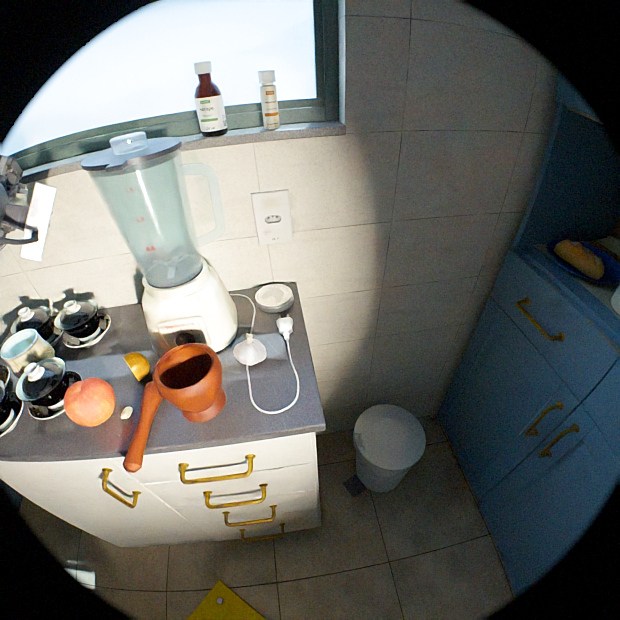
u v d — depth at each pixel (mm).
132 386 564
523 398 775
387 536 1050
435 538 1030
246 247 710
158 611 866
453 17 451
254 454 559
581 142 581
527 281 715
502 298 817
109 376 584
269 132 545
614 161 615
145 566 984
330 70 539
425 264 821
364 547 1028
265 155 584
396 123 576
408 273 833
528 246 754
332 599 909
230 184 611
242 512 789
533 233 736
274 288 747
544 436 702
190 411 496
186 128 569
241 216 659
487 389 936
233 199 632
